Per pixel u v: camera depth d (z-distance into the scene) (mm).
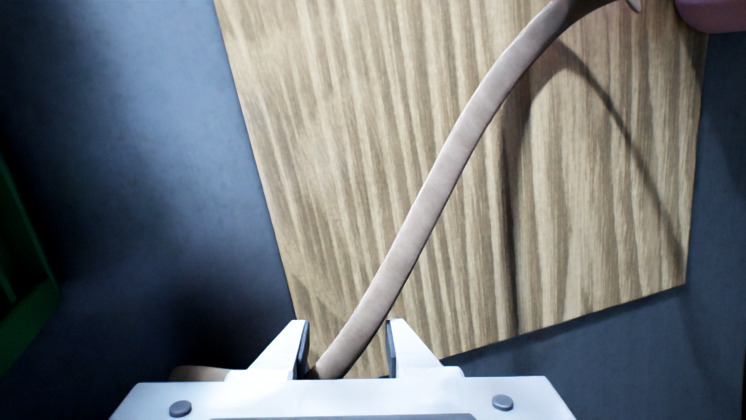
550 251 308
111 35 212
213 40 223
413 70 248
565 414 133
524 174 285
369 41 238
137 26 213
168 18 215
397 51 243
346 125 249
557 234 305
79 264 240
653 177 310
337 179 257
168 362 269
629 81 282
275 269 267
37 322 206
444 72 253
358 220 268
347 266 275
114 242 241
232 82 231
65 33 208
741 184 333
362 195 263
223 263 259
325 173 254
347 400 139
